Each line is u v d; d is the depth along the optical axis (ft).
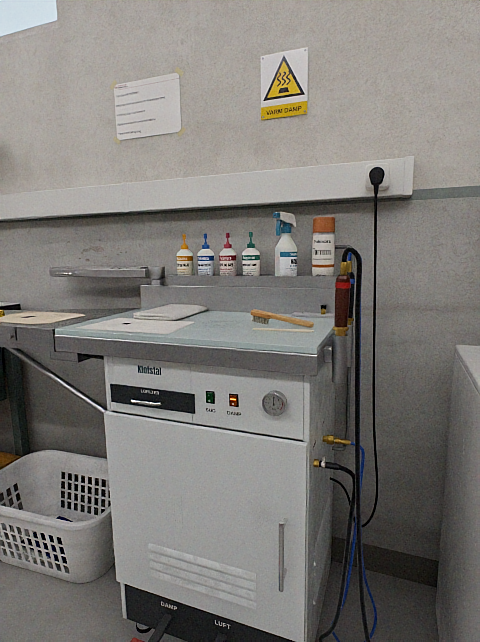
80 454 5.625
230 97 4.344
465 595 2.693
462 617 2.755
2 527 4.637
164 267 4.711
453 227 3.783
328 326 3.364
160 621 3.575
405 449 4.272
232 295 4.231
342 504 4.629
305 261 4.335
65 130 5.179
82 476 6.065
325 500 3.825
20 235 5.742
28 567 4.716
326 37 3.913
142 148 4.823
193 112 4.521
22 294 5.912
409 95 3.740
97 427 5.798
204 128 4.505
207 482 3.188
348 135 3.982
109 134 4.955
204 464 3.170
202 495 3.225
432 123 3.710
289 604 3.094
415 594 4.307
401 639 3.816
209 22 4.297
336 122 4.003
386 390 4.245
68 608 4.211
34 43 5.138
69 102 5.090
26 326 3.601
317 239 3.880
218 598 3.334
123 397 3.404
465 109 3.601
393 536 4.471
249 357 2.839
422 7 3.595
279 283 4.033
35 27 5.448
